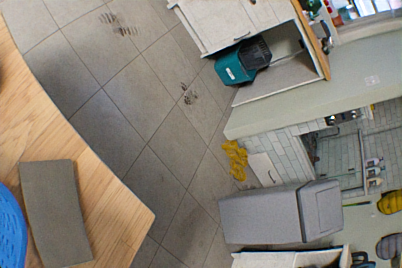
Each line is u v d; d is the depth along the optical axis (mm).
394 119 2343
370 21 1903
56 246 176
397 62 1451
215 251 1725
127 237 247
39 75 998
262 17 1698
